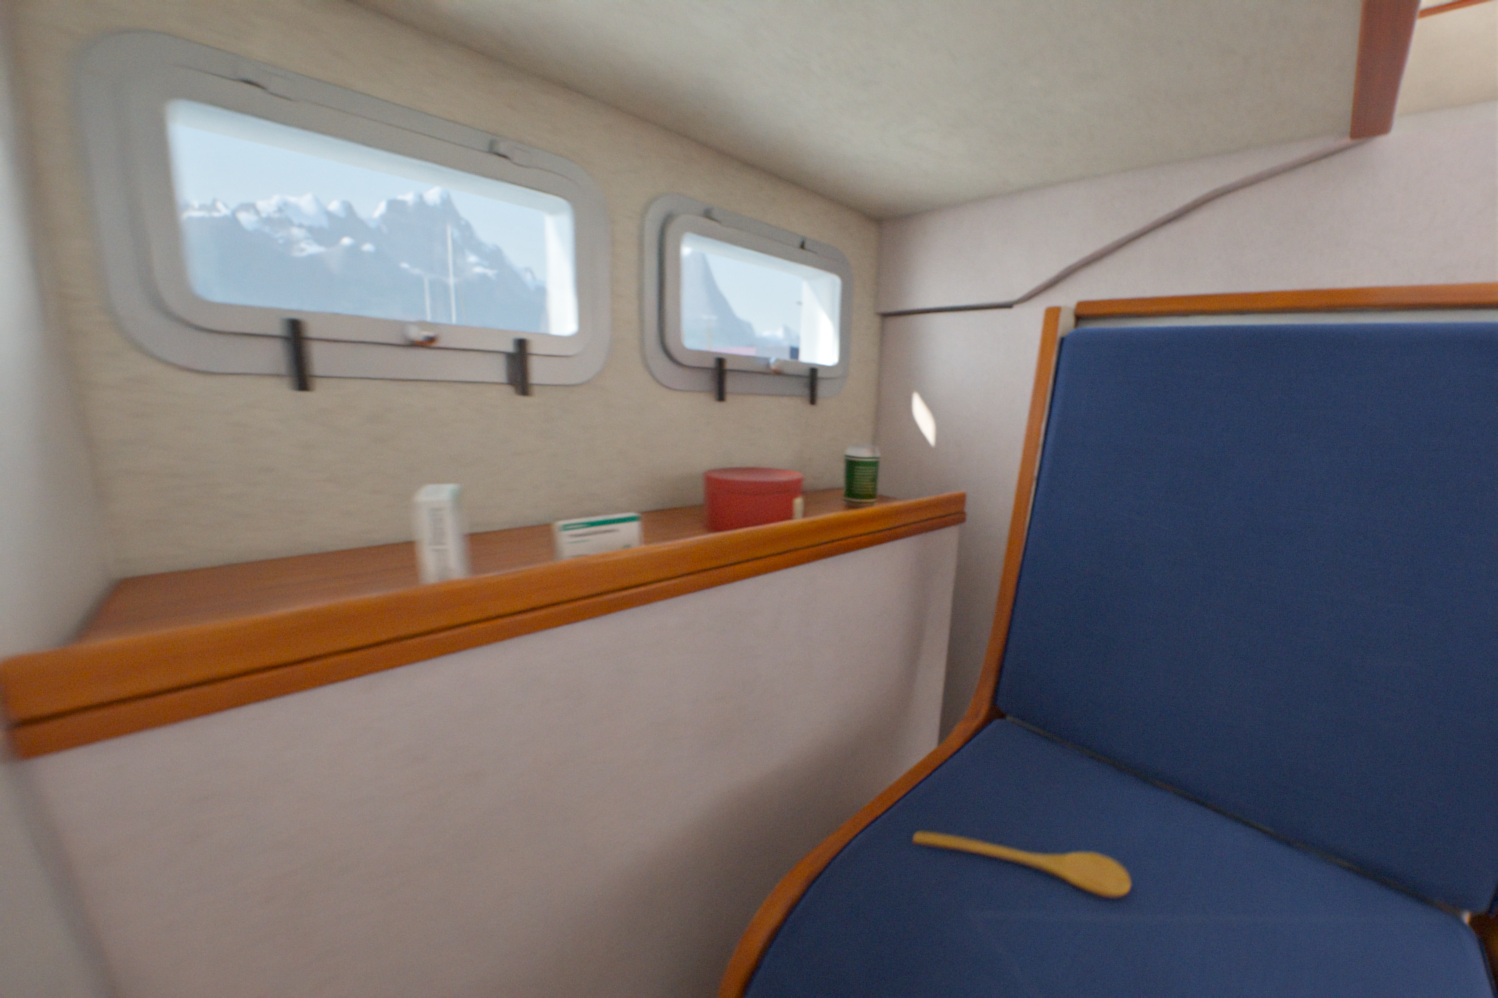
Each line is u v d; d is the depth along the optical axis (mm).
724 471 830
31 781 277
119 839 307
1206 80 589
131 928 315
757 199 938
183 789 326
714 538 609
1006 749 747
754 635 695
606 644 543
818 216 1049
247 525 536
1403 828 514
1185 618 655
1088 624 732
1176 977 437
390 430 616
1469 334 496
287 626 347
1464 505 495
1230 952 459
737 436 1001
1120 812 632
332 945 401
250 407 523
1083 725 731
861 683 894
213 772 336
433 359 631
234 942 355
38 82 389
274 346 525
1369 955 455
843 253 1117
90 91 406
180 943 334
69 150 408
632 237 790
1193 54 547
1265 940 471
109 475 458
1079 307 803
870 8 517
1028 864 552
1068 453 757
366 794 406
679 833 657
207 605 430
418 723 427
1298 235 733
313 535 579
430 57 575
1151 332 693
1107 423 723
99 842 300
